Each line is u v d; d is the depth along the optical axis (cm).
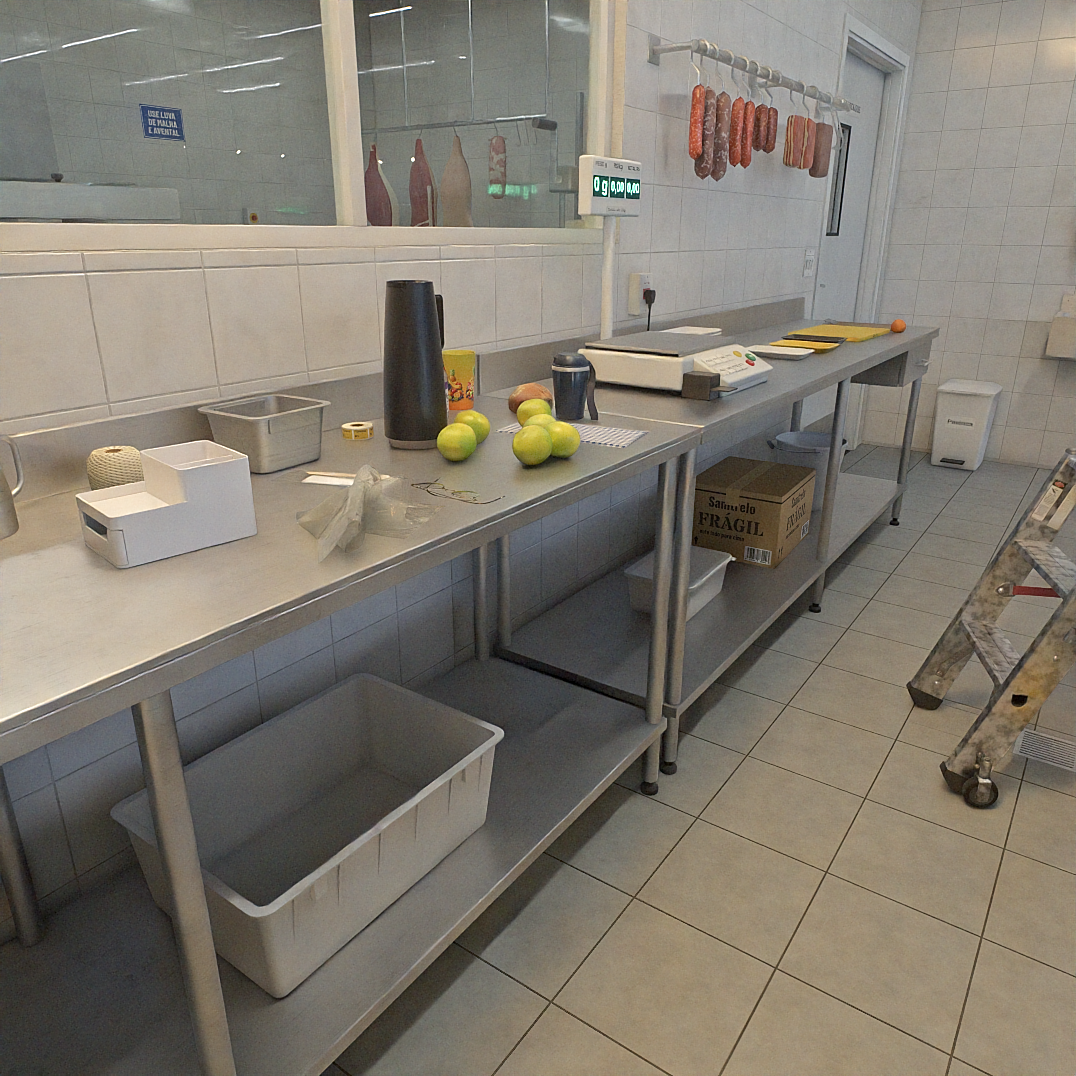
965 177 462.4
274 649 169.8
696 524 293.1
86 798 142.3
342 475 134.1
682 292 287.0
